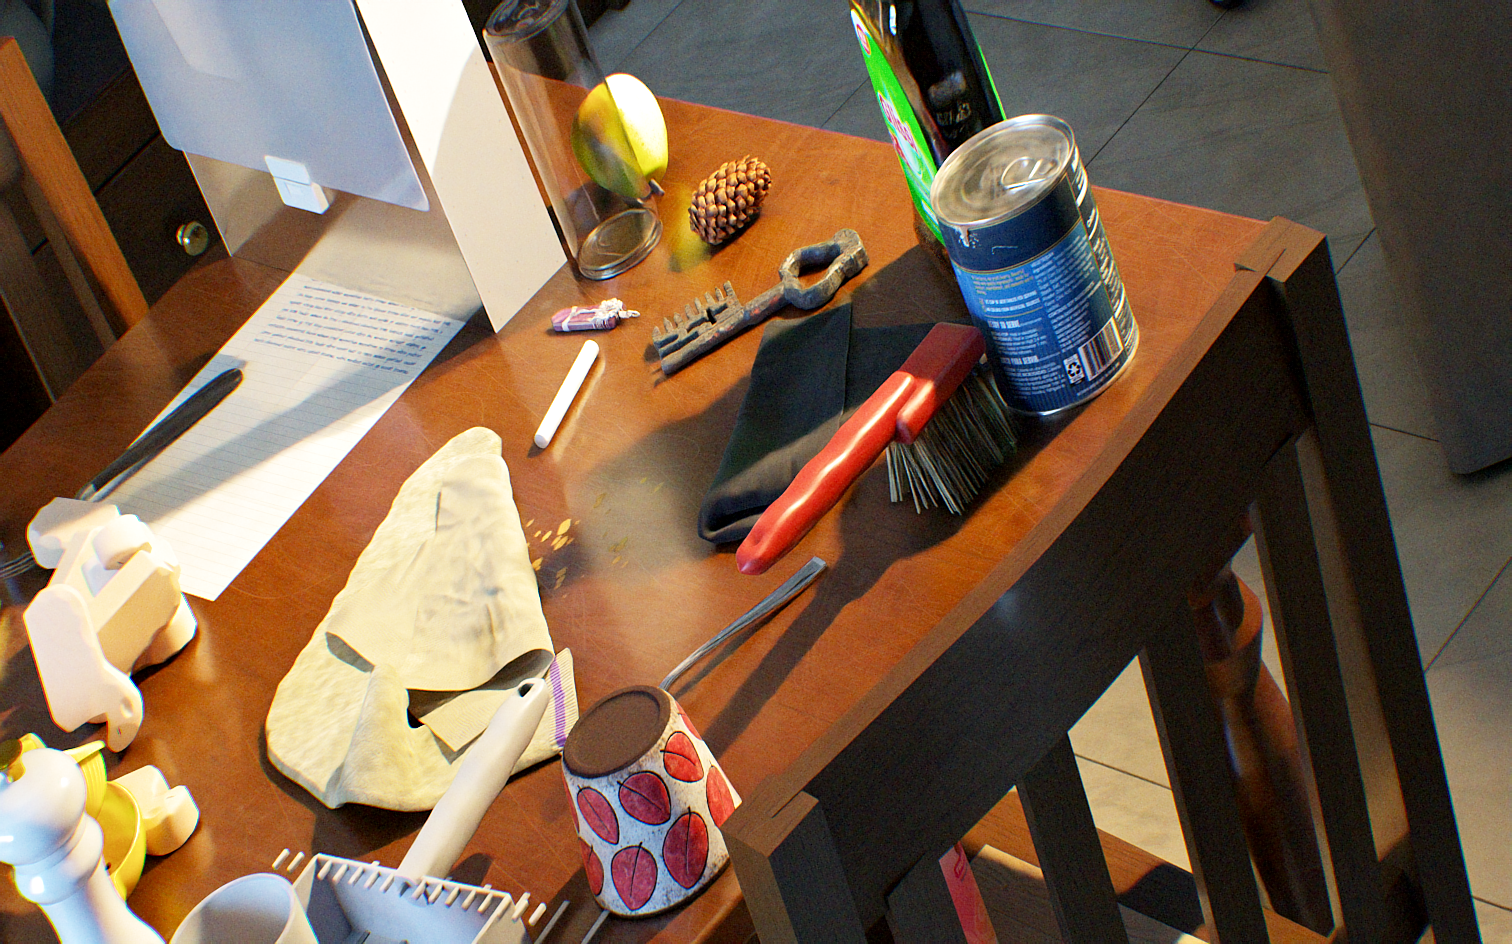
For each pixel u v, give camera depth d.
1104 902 1.896
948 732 1.788
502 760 2.068
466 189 2.487
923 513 2.167
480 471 2.363
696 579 2.216
